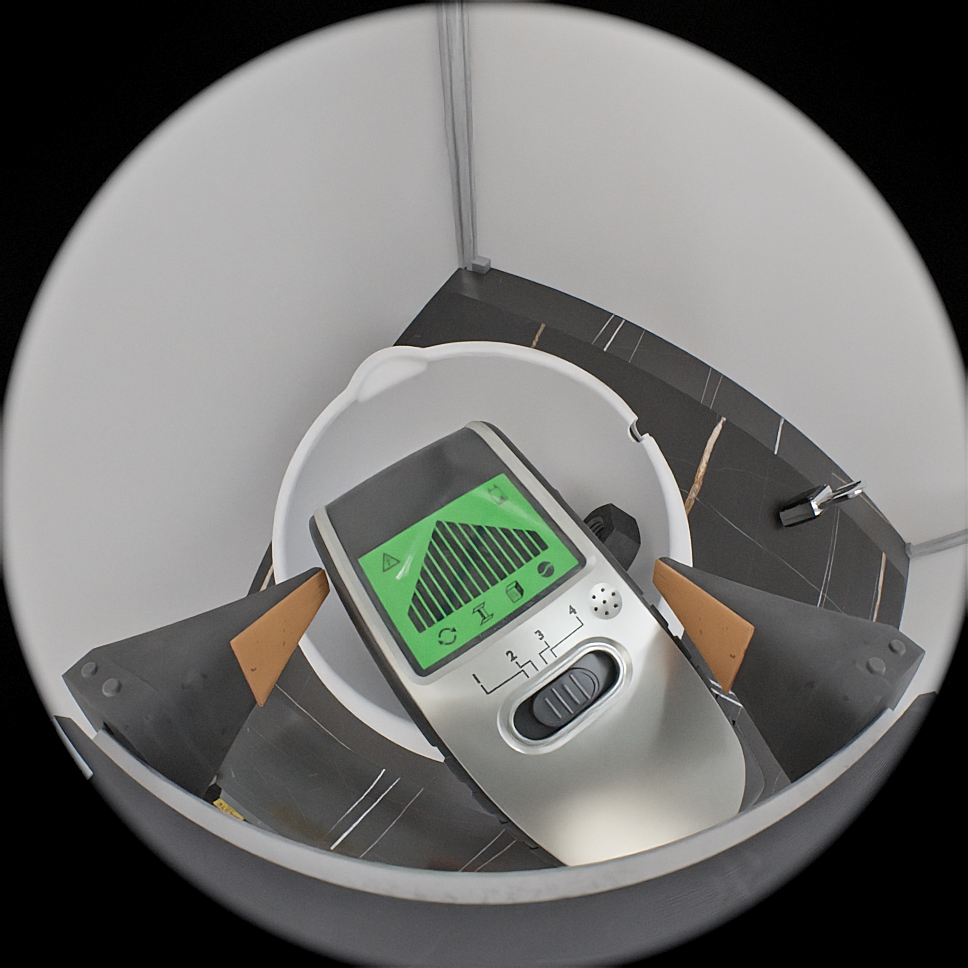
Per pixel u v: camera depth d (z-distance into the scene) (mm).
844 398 264
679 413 368
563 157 227
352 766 274
